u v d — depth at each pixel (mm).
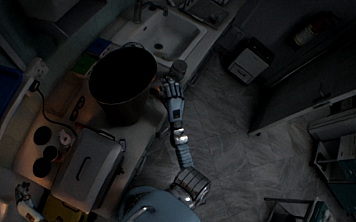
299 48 920
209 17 658
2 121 288
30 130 640
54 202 1115
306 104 967
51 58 470
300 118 1922
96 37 604
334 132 1643
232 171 1816
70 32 341
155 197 268
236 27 1106
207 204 1813
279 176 1961
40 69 429
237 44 1333
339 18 487
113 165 584
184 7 631
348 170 1523
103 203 775
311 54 948
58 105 650
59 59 514
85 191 552
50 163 692
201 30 696
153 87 701
